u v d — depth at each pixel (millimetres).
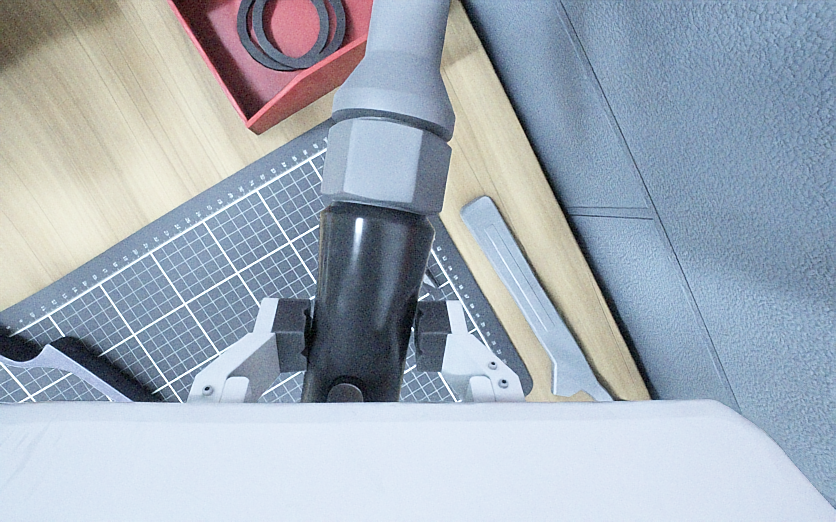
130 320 396
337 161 146
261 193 396
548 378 446
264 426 105
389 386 148
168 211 392
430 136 143
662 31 226
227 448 100
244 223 397
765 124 200
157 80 379
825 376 246
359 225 138
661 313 379
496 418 112
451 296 424
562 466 103
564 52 317
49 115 373
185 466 96
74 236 386
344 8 385
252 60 382
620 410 117
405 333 150
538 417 113
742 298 273
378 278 140
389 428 107
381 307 142
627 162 315
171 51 378
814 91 177
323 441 103
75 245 387
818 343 238
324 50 378
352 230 139
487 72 408
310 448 102
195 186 392
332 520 91
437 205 153
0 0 363
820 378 250
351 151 139
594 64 293
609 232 391
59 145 377
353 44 322
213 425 104
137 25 373
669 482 102
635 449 108
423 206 145
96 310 392
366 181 139
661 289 359
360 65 146
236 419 106
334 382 145
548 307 427
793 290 233
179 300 399
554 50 327
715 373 345
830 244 203
